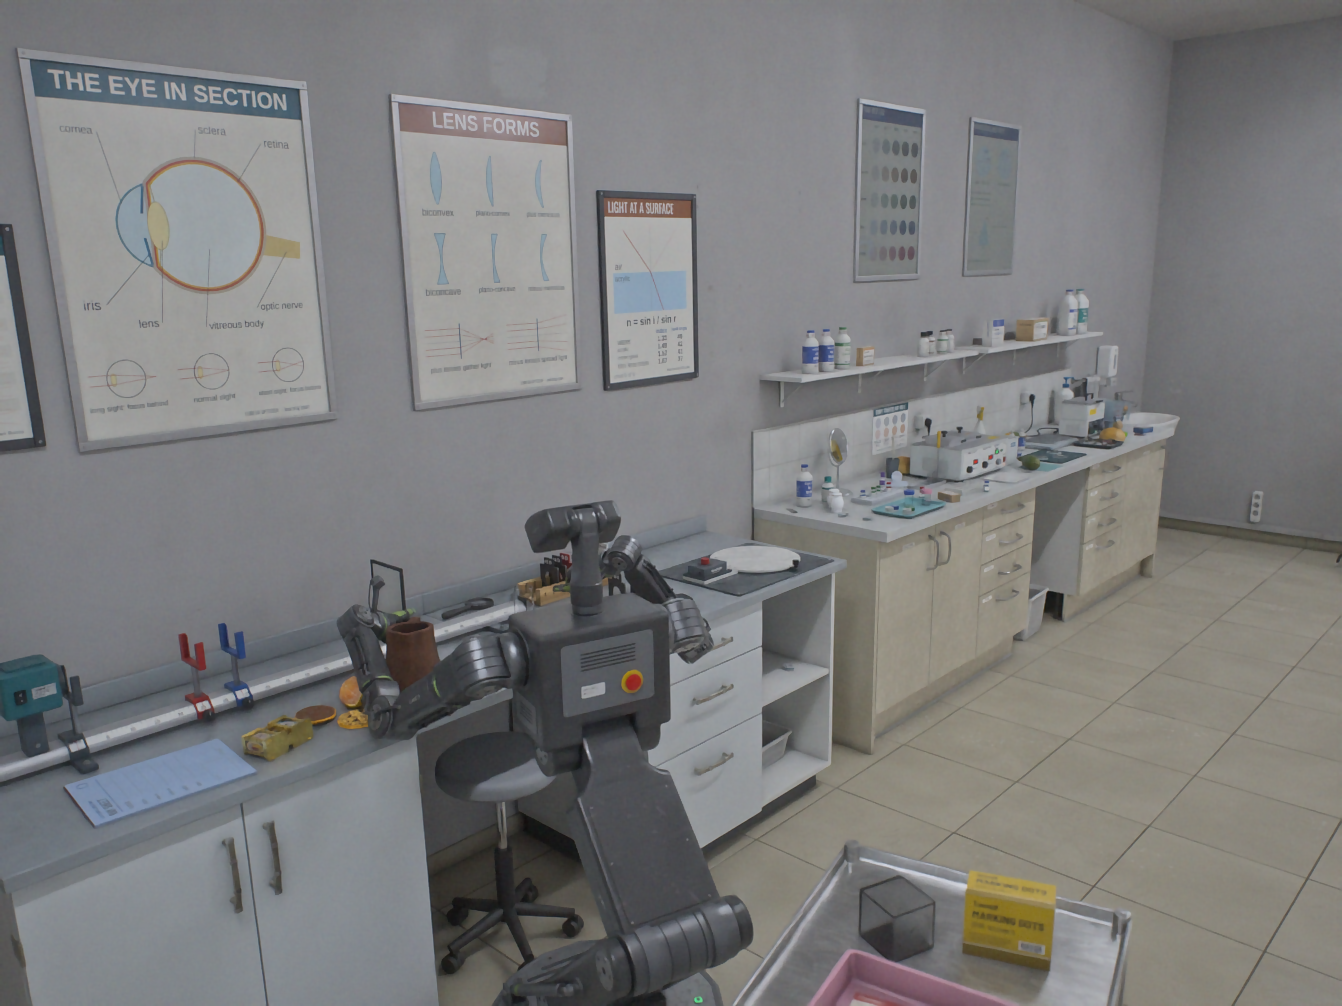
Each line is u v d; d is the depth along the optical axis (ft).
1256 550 21.626
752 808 11.003
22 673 6.659
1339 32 19.747
